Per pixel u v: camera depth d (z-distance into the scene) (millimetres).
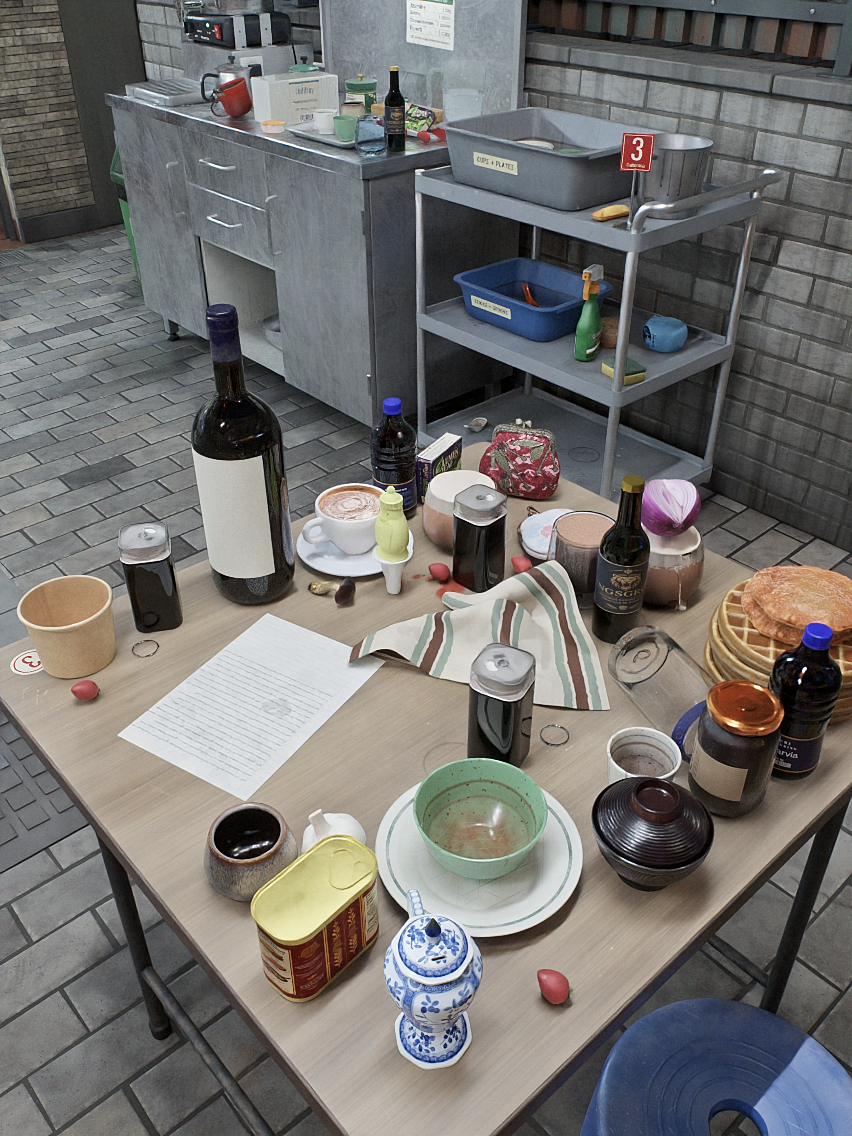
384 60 3122
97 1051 1502
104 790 940
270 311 3608
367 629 1143
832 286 2373
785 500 2707
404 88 3114
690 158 2096
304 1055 727
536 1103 710
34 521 2754
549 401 3033
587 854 877
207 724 1013
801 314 2460
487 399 3301
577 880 829
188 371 3606
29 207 4813
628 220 2109
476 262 2921
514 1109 695
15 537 2686
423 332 2657
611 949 799
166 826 904
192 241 3306
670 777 884
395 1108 695
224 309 1008
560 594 1138
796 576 1029
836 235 2317
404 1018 744
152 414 3309
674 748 910
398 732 1004
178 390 3464
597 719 1019
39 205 4847
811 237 2366
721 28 2471
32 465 3020
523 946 801
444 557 1265
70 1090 1453
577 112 2729
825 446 2552
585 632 1097
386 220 2631
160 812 917
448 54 2914
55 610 1108
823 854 1221
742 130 2395
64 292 4300
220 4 3165
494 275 2711
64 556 2611
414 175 2630
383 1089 706
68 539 2674
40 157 4751
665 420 2911
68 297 4244
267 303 3584
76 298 4234
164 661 1096
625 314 2113
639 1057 1030
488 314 2592
